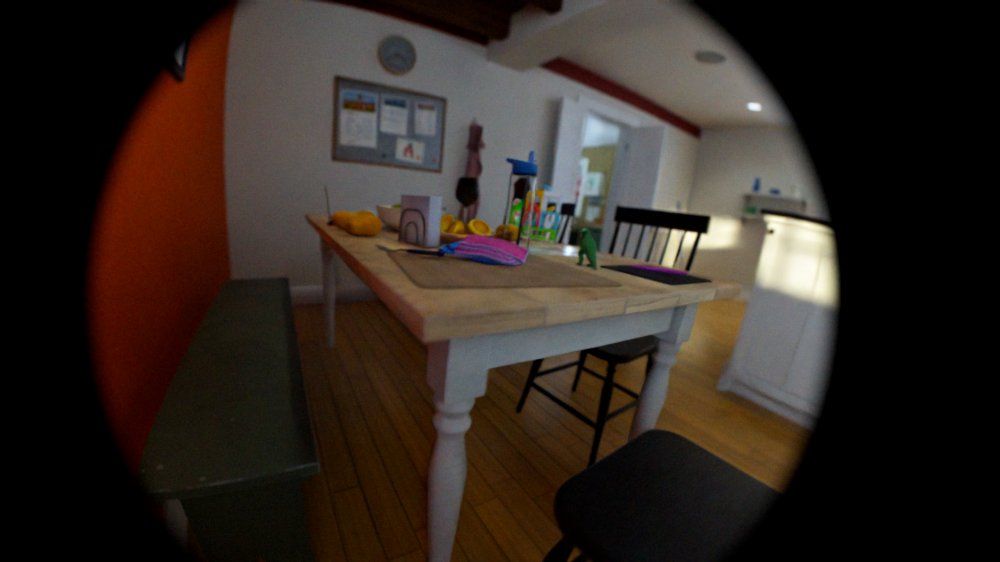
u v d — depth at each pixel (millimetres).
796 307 1394
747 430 1391
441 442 533
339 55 2215
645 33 2352
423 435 1266
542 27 2119
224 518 562
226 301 1213
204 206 1493
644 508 476
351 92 2327
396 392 1535
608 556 400
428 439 1247
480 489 1035
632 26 1873
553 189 3357
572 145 3381
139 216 725
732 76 2665
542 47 2388
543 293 483
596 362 2033
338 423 1282
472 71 2722
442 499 551
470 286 474
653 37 2385
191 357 786
